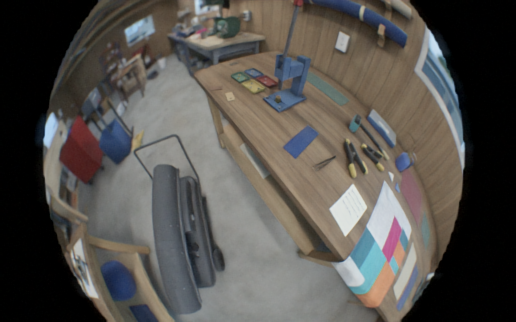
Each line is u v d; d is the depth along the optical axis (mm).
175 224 621
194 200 863
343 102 628
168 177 737
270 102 557
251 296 706
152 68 3145
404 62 242
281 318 570
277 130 488
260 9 848
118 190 1062
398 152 463
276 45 1032
